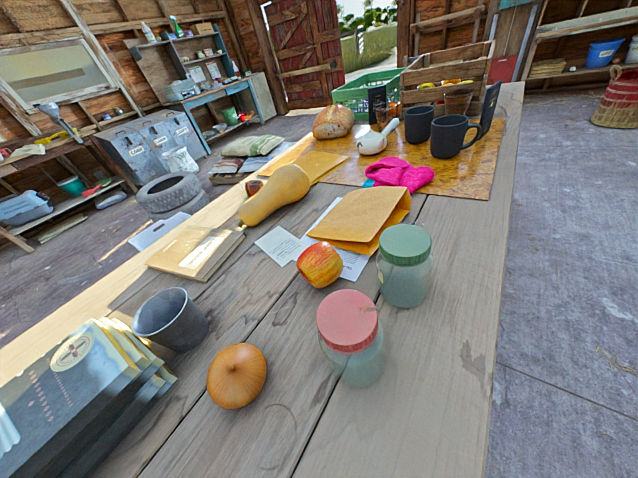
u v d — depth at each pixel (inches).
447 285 14.20
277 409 11.26
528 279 45.03
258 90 182.67
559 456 28.00
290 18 154.91
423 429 9.60
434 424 9.64
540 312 40.21
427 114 26.88
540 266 46.49
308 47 160.01
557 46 103.98
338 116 36.06
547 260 47.14
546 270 45.61
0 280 90.21
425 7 117.60
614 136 73.72
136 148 122.61
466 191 20.37
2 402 9.70
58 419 8.98
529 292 43.14
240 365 10.70
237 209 27.33
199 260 20.45
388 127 30.18
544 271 45.54
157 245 25.15
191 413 11.96
